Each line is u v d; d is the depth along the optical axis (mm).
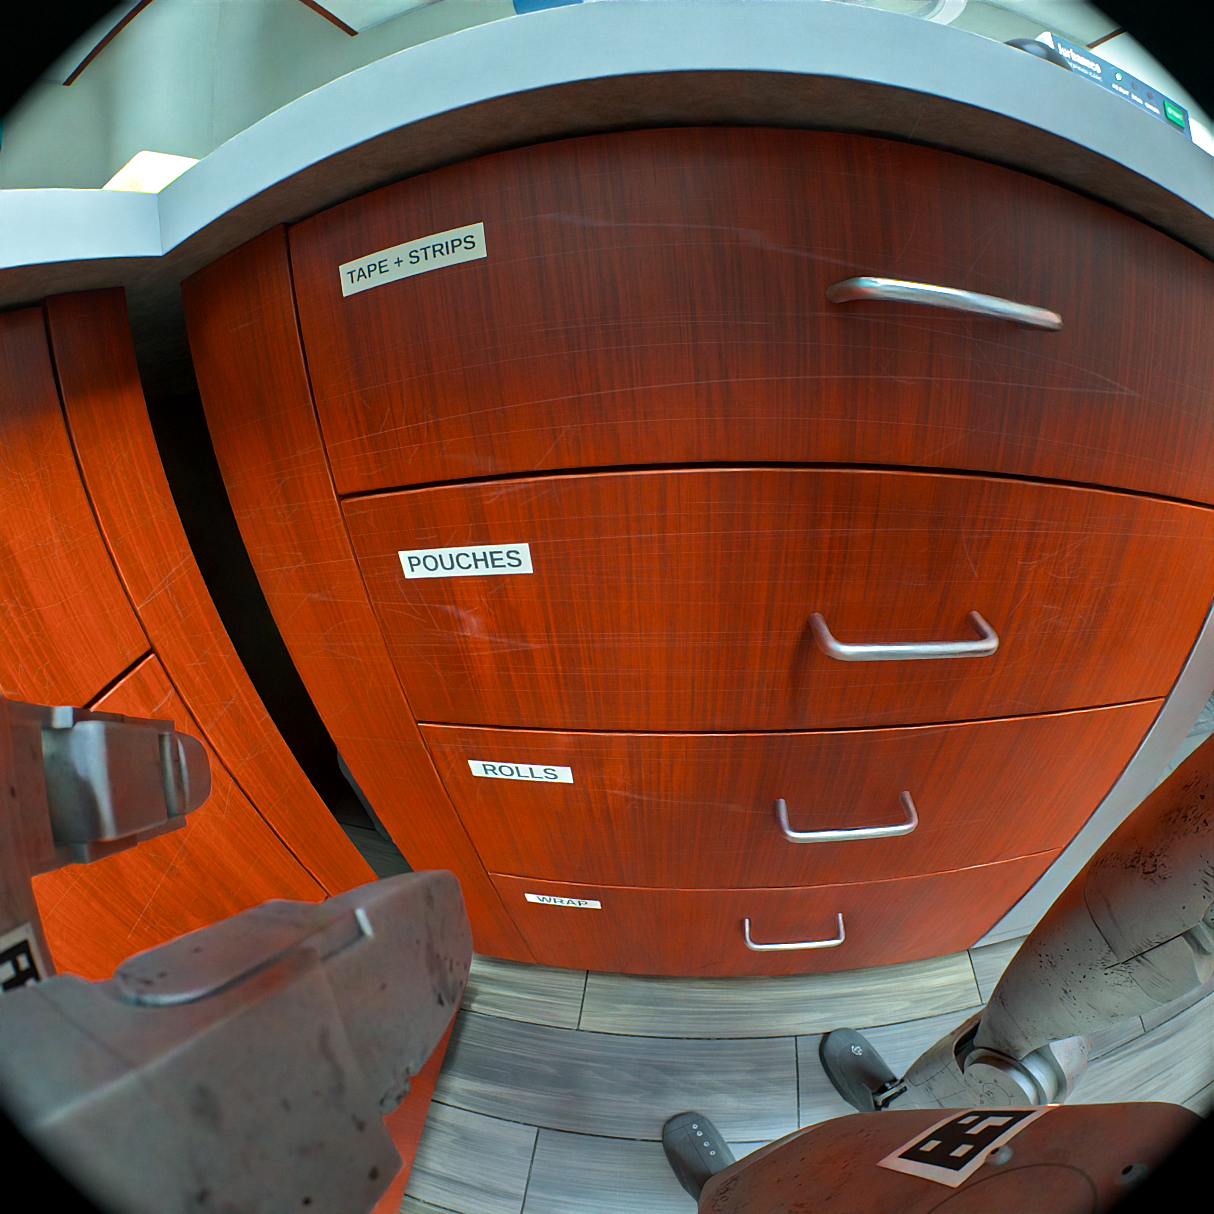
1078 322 134
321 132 107
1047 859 336
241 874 232
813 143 125
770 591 232
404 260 170
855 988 526
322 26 360
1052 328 120
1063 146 76
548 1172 351
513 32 87
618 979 601
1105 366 140
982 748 268
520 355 190
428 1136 384
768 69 88
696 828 337
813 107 110
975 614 217
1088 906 141
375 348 192
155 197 112
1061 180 102
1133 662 216
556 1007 566
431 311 182
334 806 920
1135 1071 224
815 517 210
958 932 422
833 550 217
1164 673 214
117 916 138
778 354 176
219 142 476
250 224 146
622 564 236
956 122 93
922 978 509
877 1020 475
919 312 155
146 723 76
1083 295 127
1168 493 158
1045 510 185
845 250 148
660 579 237
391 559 251
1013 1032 177
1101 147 64
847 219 141
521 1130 403
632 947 474
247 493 240
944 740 268
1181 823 99
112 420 154
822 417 186
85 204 79
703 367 184
